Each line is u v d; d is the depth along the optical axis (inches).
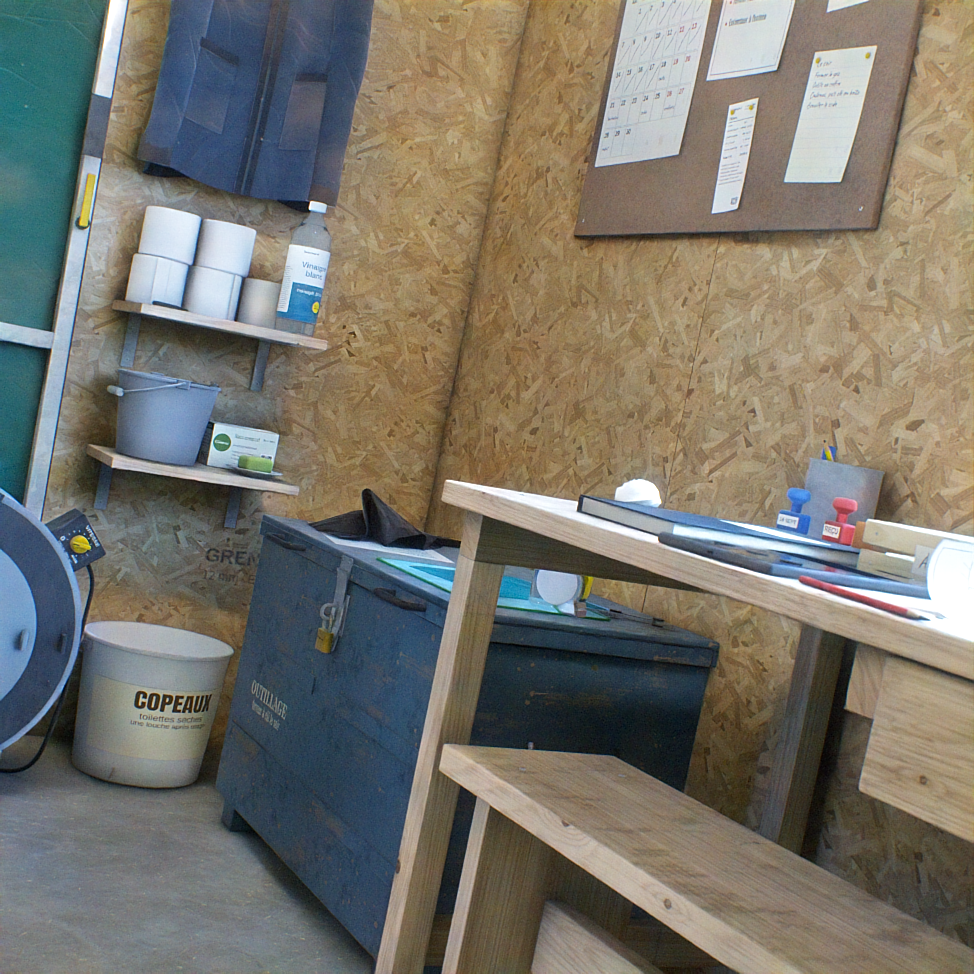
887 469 84.73
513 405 124.74
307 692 98.68
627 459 108.35
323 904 97.27
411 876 73.82
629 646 84.94
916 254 85.31
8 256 113.87
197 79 117.45
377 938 84.28
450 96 131.61
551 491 117.14
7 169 113.52
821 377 90.93
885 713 46.54
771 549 61.15
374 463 133.11
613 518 66.75
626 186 112.99
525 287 126.04
